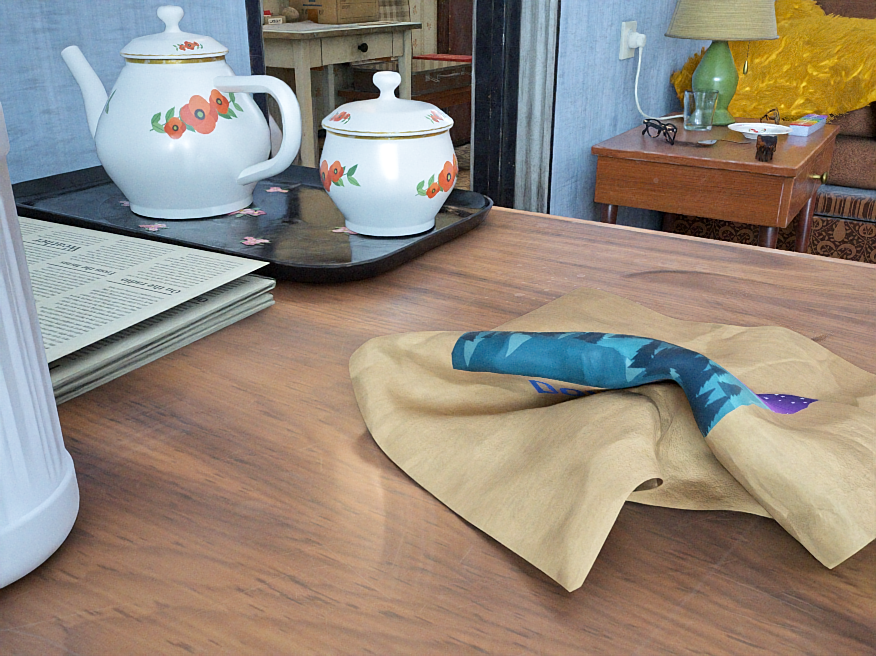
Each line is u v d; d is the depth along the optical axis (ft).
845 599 0.816
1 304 0.744
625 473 0.809
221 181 2.000
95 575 0.846
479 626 0.781
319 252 1.801
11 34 2.360
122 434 1.106
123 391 1.220
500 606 0.806
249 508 0.953
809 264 1.764
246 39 3.125
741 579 0.843
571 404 0.978
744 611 0.801
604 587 0.832
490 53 5.687
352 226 1.933
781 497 0.840
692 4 6.273
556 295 1.590
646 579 0.843
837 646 0.759
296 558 0.872
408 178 1.804
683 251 1.846
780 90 7.103
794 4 9.131
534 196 5.856
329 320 1.472
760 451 0.845
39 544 0.820
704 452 1.043
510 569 0.856
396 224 1.886
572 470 0.858
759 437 0.846
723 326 1.407
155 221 2.024
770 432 0.846
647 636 0.770
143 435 1.104
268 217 2.060
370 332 1.423
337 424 1.132
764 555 0.878
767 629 0.779
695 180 5.597
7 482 0.781
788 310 1.521
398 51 10.931
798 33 7.153
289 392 1.218
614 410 0.910
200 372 1.279
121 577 0.844
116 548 0.886
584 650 0.754
